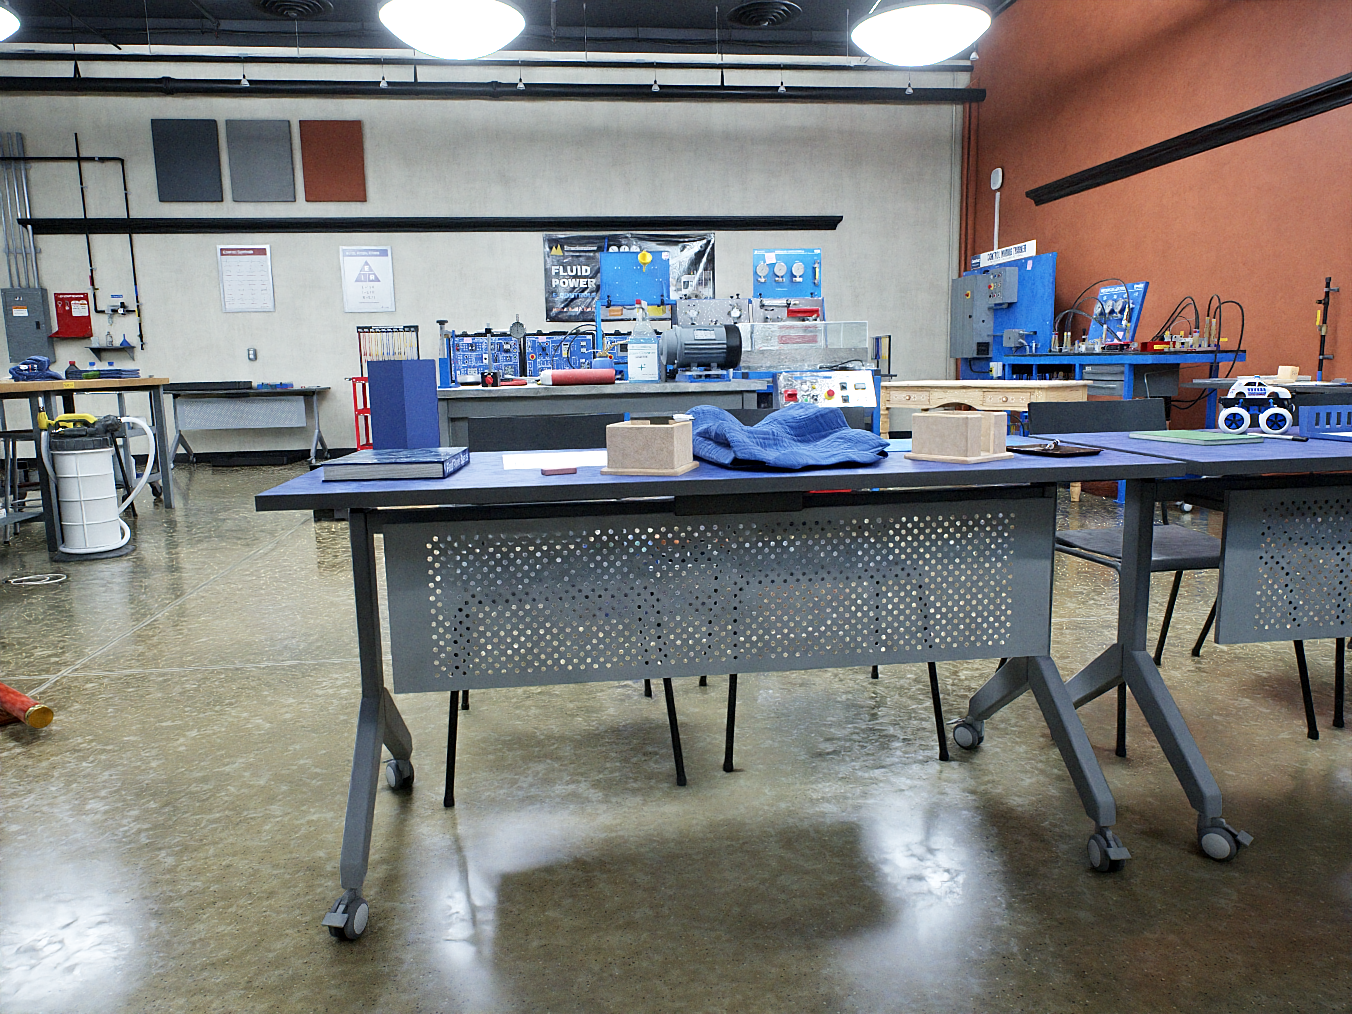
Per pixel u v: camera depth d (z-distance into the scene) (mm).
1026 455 1725
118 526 4872
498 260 9684
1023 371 7273
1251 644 2971
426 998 1390
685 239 9866
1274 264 5863
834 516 1655
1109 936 1502
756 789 2042
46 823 1956
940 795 1996
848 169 9964
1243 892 1616
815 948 1488
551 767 2175
